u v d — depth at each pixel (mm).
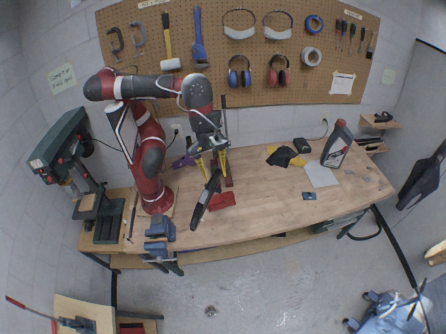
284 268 1530
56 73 609
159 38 716
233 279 1463
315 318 1151
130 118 692
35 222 580
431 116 977
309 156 1294
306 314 1191
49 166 526
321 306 1227
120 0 511
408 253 1289
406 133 1313
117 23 581
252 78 993
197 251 1446
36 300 330
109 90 502
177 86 597
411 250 1254
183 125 1142
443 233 877
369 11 732
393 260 1421
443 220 899
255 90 1052
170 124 1113
